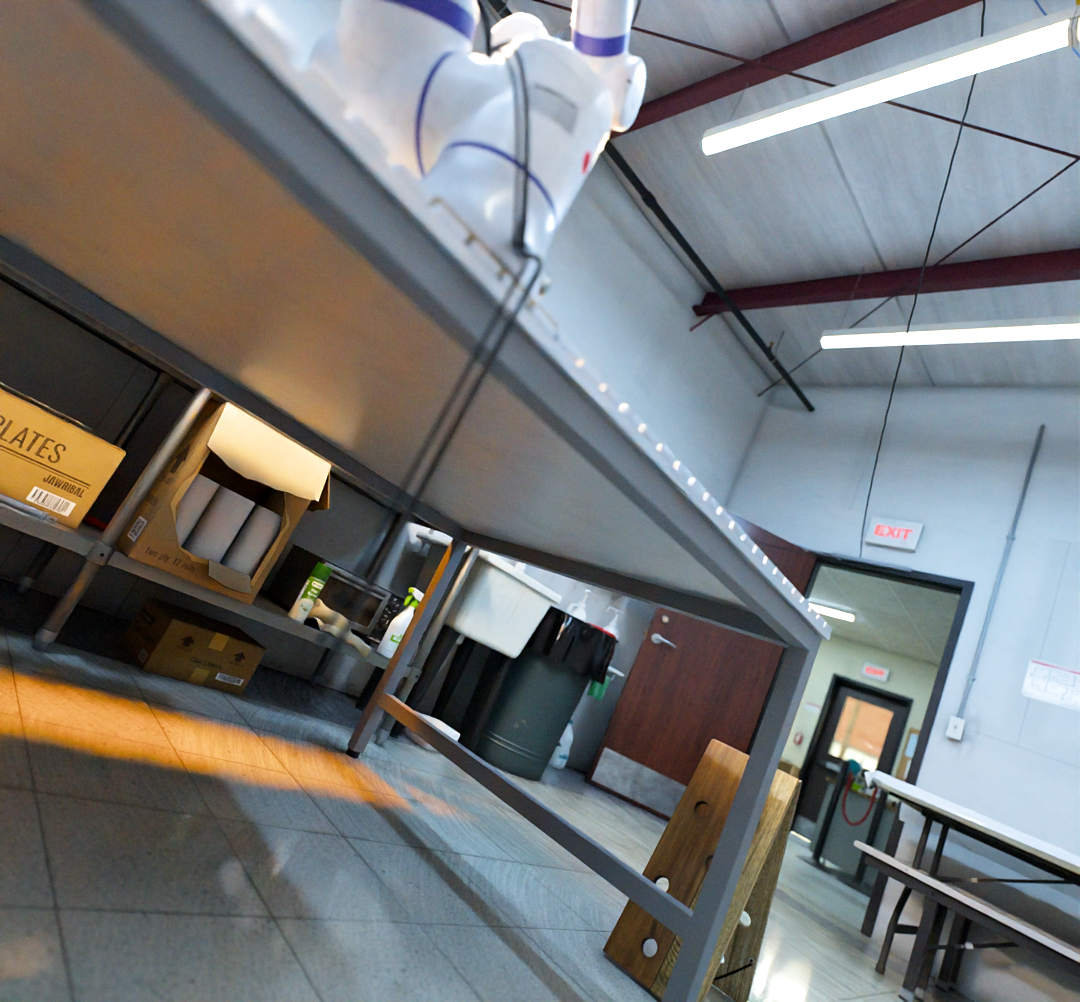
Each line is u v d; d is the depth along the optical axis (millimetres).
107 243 1034
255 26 456
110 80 582
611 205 3819
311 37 2548
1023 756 3301
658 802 3972
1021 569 3695
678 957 1183
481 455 1209
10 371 2070
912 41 2481
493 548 2067
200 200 730
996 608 3681
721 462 5037
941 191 3031
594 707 4375
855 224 3435
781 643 1352
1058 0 2179
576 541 1549
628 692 4067
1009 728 3389
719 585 1312
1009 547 3770
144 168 718
